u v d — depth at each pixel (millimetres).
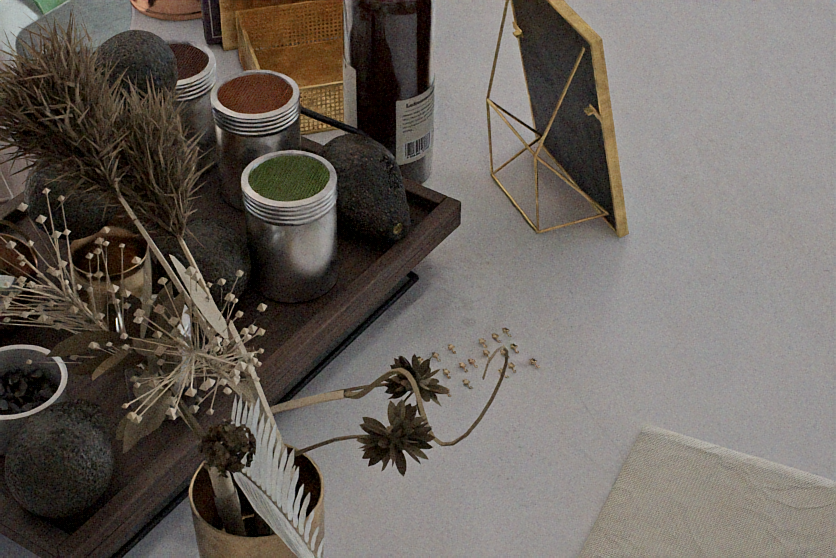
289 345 1169
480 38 1621
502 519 1135
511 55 1597
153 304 916
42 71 916
